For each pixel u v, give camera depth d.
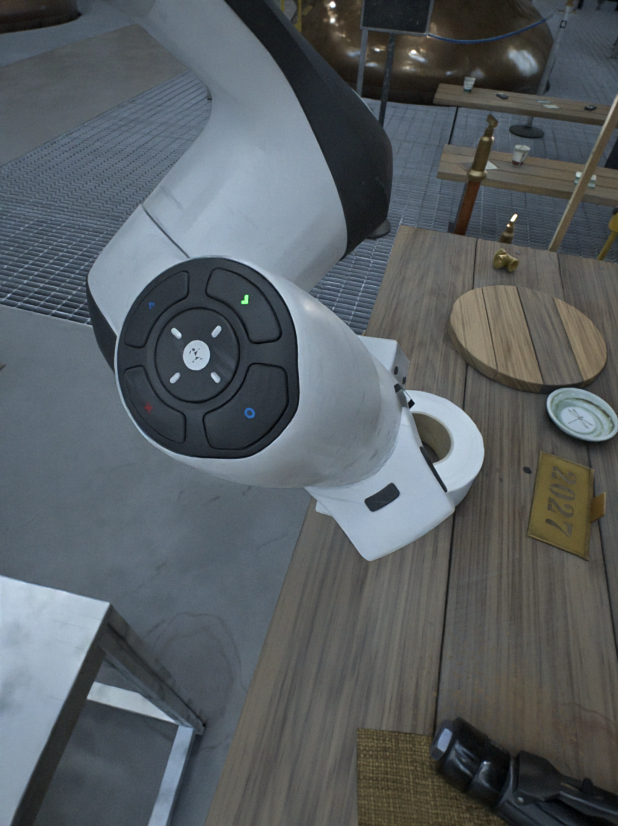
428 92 4.577
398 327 0.779
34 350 1.995
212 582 1.352
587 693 0.423
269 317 0.148
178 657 1.214
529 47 4.618
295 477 0.186
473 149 2.566
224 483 1.581
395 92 4.632
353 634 0.452
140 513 1.493
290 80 0.182
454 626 0.460
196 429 0.153
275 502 1.539
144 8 0.151
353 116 0.197
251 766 0.379
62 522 1.460
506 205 3.155
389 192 0.229
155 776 1.043
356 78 4.673
